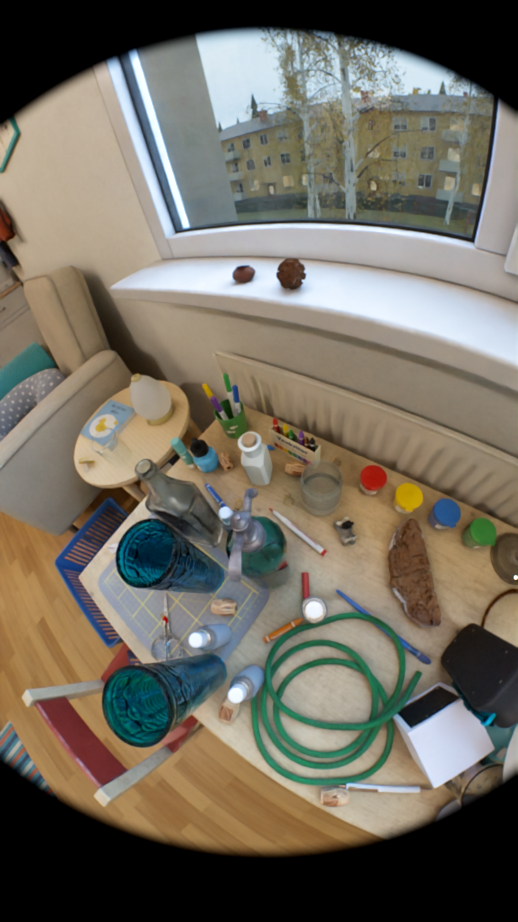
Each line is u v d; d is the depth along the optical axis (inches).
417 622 12.50
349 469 19.91
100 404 33.22
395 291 10.38
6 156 16.72
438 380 14.91
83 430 28.58
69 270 25.93
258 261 15.27
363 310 9.67
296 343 20.14
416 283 10.70
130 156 13.15
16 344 62.17
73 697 15.43
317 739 10.14
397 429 17.14
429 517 16.31
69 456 31.85
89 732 12.55
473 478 15.77
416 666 11.55
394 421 16.77
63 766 18.92
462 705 7.72
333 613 14.31
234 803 17.17
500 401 12.95
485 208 7.08
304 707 11.37
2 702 24.03
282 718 11.14
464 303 9.24
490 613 12.10
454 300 9.45
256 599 15.47
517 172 5.23
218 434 24.22
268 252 15.13
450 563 14.52
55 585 37.19
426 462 17.62
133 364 48.21
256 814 16.07
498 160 5.35
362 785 7.91
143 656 14.02
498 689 5.88
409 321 8.83
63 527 34.43
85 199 18.95
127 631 15.09
